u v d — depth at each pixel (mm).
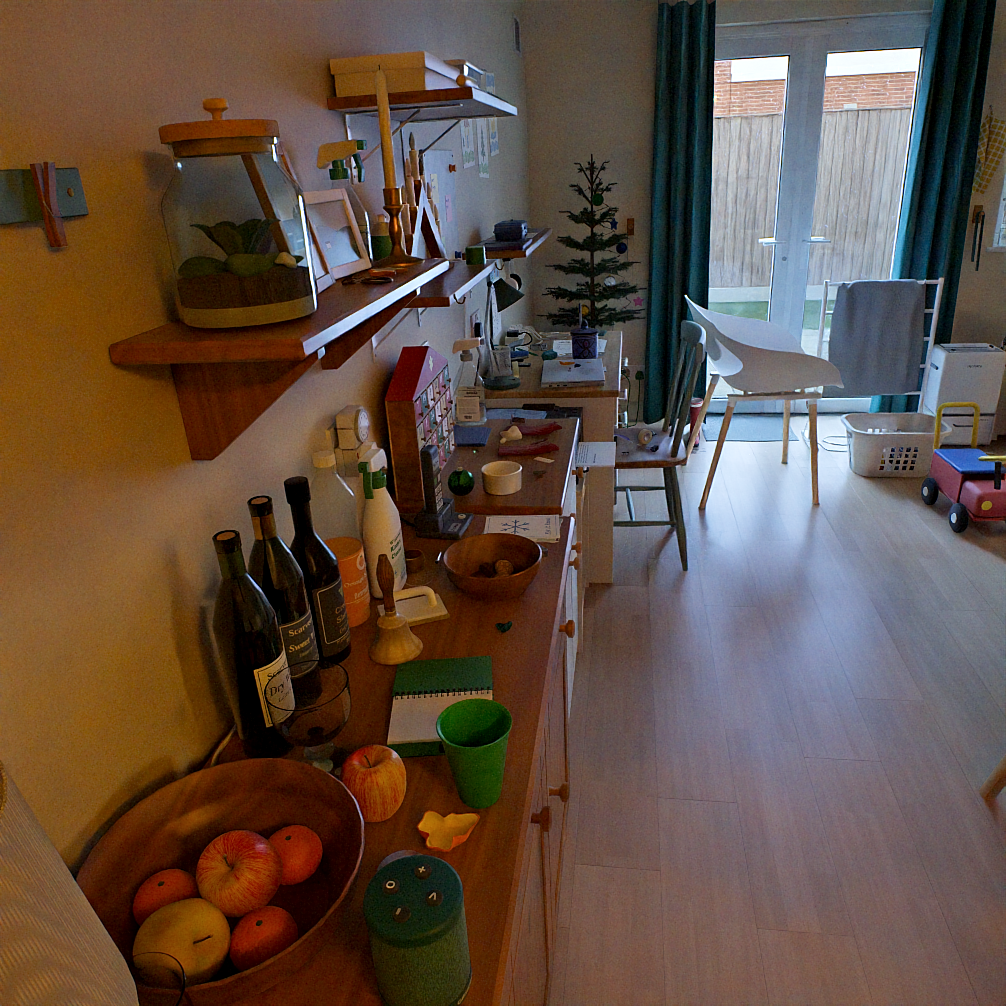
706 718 2194
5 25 665
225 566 879
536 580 1354
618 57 3941
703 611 2708
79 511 772
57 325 738
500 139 3288
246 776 848
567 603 1967
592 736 2152
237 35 1068
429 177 2075
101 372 802
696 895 1667
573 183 4219
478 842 834
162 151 901
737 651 2480
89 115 775
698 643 2533
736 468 3911
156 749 905
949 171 3803
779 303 4413
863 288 3803
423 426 1695
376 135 1670
